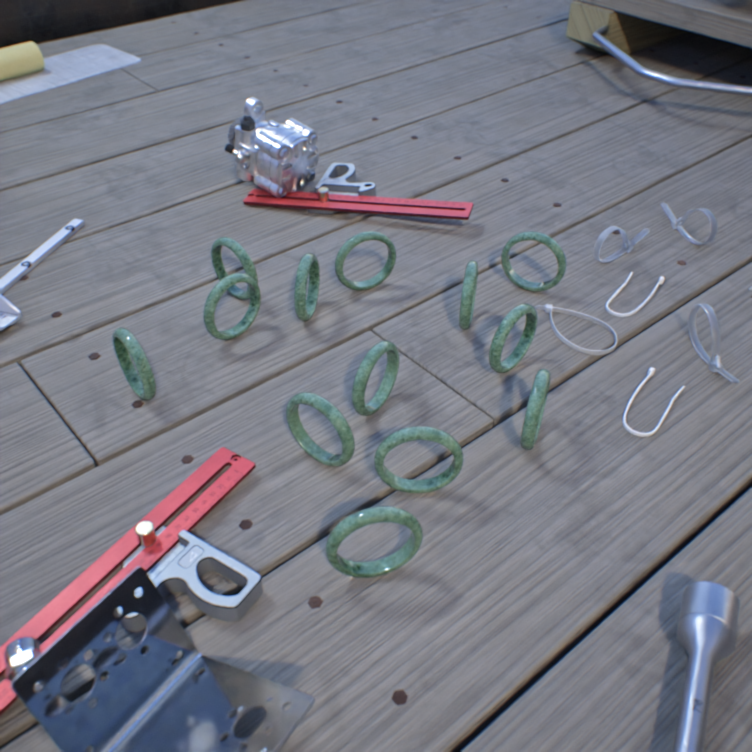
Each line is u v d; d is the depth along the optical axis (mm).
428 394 747
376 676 529
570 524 627
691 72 1403
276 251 948
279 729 449
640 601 573
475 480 663
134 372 753
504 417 731
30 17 1551
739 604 542
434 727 503
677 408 731
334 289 884
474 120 1247
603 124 1233
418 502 645
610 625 558
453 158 1142
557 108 1283
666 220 1000
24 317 844
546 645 546
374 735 499
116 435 706
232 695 490
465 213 962
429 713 509
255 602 573
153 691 514
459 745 507
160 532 611
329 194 1027
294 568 595
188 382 762
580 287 885
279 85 1363
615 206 1029
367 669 533
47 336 818
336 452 688
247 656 540
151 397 719
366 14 1679
